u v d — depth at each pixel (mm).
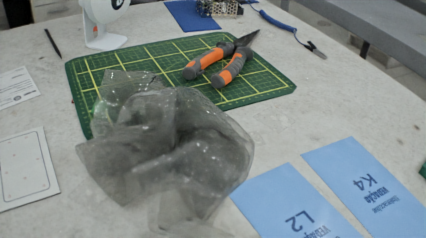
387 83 519
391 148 391
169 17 668
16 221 275
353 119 433
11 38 575
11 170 321
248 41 557
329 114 438
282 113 433
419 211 311
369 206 317
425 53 621
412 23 768
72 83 455
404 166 366
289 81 493
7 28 2545
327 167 359
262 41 602
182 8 708
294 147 383
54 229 275
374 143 397
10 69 485
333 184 340
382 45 601
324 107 450
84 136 375
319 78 512
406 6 894
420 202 322
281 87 478
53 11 2197
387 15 788
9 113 398
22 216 281
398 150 388
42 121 390
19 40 568
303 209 313
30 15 2737
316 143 391
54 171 327
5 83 451
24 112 402
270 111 435
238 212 308
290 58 557
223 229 292
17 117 393
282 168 355
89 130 380
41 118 395
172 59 522
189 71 451
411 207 316
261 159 365
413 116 450
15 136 362
